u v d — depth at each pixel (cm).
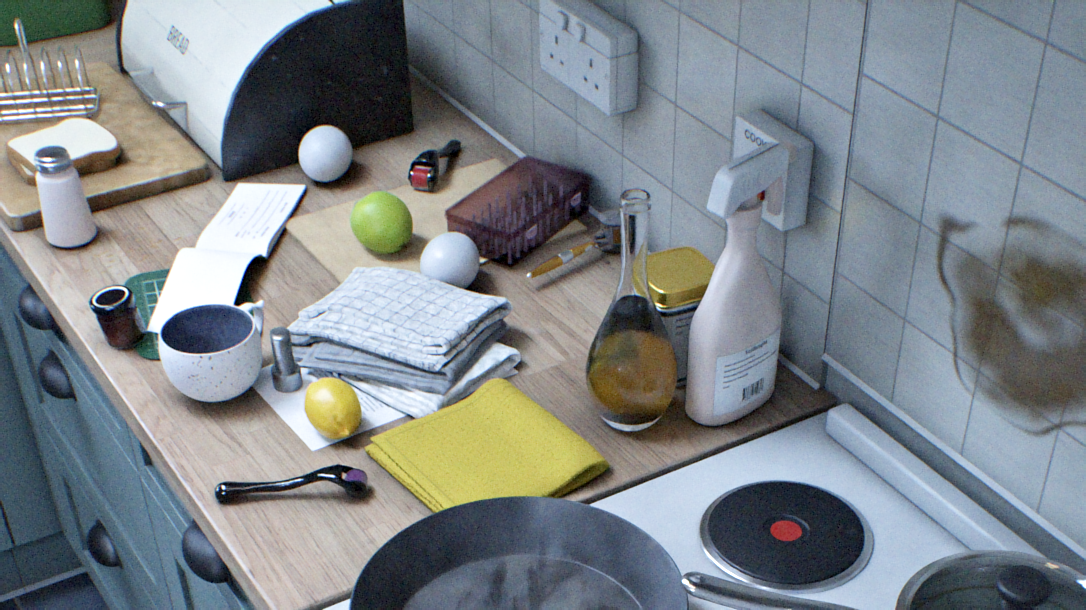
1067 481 133.8
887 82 134.6
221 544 143.7
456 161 196.6
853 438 151.4
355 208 175.5
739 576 138.9
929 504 144.9
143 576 204.4
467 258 169.9
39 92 203.4
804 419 158.2
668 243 175.3
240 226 181.8
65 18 222.1
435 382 156.3
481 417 153.9
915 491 146.0
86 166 188.5
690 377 152.7
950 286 137.4
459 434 152.0
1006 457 139.5
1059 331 128.0
